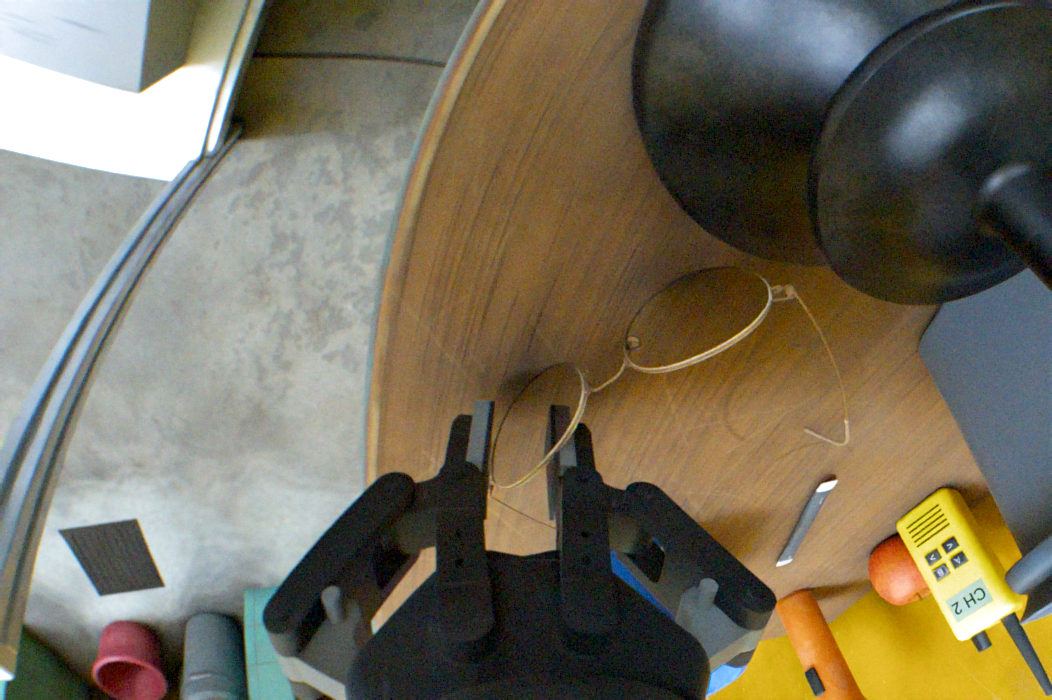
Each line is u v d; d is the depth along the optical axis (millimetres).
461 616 87
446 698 65
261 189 260
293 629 66
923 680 597
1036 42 73
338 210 416
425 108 400
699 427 233
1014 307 201
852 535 447
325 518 845
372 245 513
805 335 216
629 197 124
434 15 279
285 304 447
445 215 93
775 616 538
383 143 393
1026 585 213
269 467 628
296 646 68
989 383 221
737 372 215
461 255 106
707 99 92
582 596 107
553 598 112
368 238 498
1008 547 526
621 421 203
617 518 148
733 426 246
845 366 248
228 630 724
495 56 66
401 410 132
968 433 234
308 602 71
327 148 318
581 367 168
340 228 443
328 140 309
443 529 100
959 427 241
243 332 399
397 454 144
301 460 691
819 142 82
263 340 449
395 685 77
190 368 320
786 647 726
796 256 154
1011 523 224
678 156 105
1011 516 223
